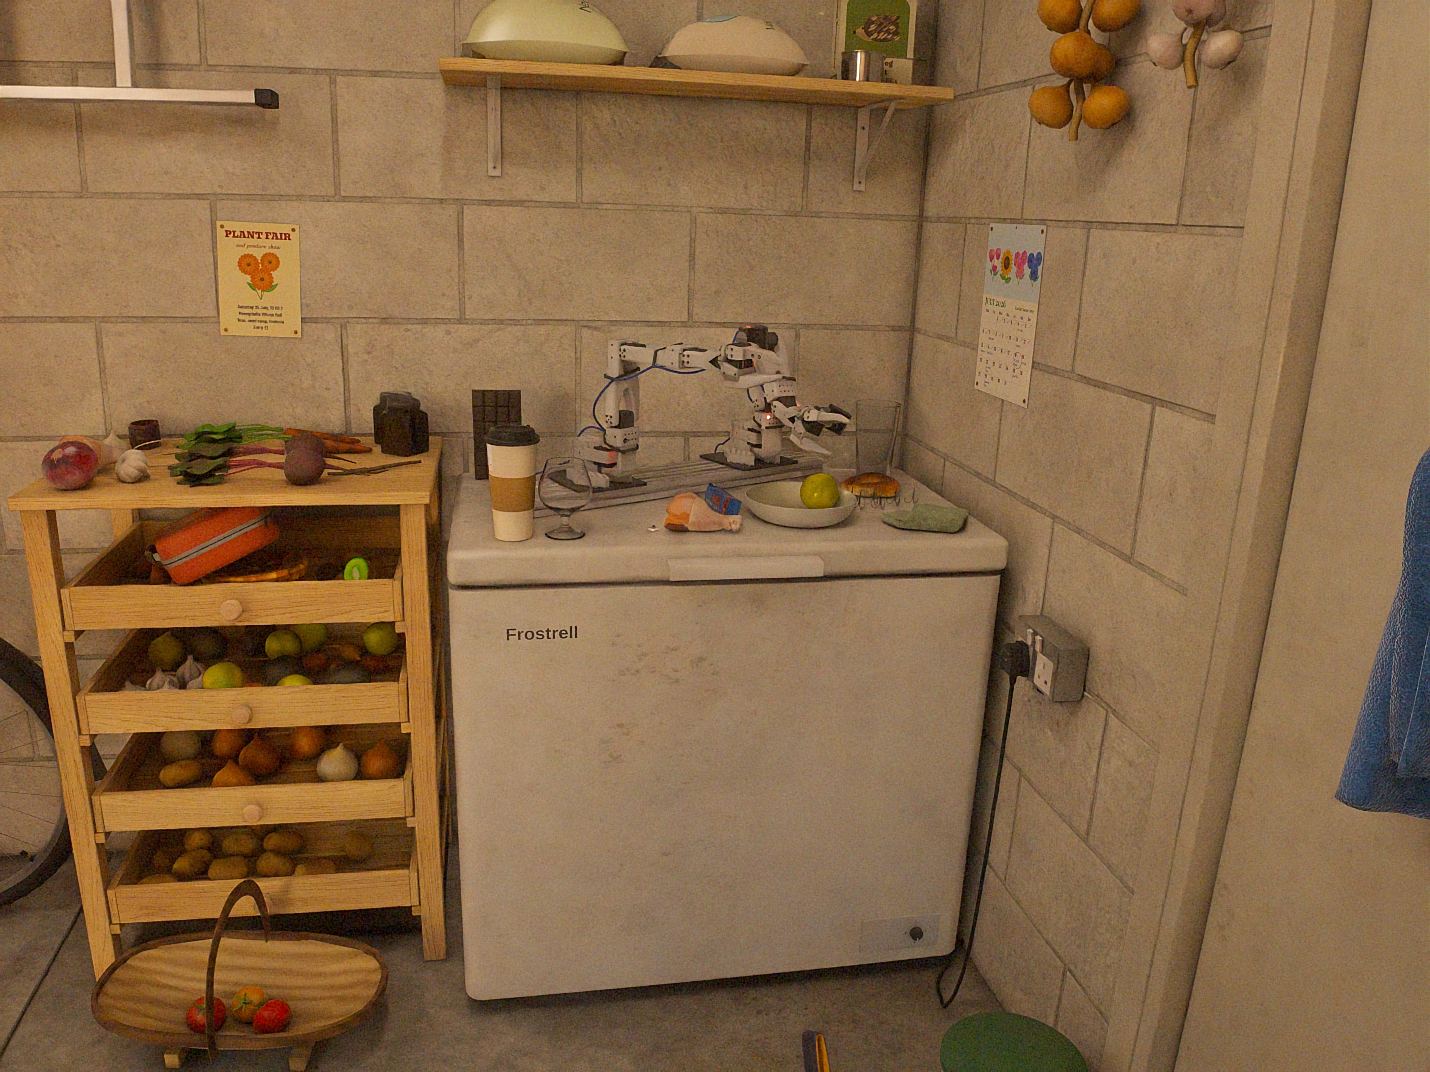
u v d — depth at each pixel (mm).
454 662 1681
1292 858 1242
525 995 1864
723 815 1834
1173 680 1396
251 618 1768
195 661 1959
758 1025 1879
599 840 1804
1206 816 1354
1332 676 1179
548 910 1824
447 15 1962
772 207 2173
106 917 1863
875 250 2236
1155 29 1417
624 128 2077
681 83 1871
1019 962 1865
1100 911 1605
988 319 1939
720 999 1940
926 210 2210
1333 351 1167
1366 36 1102
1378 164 1093
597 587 1682
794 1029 1872
